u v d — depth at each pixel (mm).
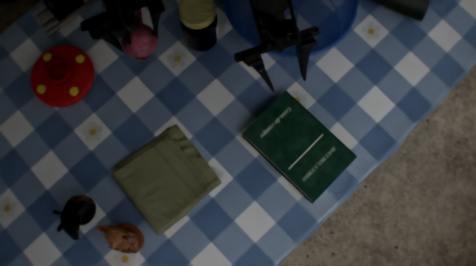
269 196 1036
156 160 1045
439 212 1776
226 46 1121
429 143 1842
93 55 1114
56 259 1000
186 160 1048
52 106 1069
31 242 1008
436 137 1848
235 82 1099
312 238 1752
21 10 1976
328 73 1106
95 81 1098
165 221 1011
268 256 1005
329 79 1102
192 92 1093
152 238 1013
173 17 1139
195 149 1057
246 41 1124
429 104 1089
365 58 1115
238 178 1045
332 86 1098
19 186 1038
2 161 1051
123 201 1031
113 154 1057
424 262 1731
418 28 1136
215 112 1081
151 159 1046
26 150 1058
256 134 1042
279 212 1028
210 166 1051
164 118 1077
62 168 1048
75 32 1129
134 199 1022
